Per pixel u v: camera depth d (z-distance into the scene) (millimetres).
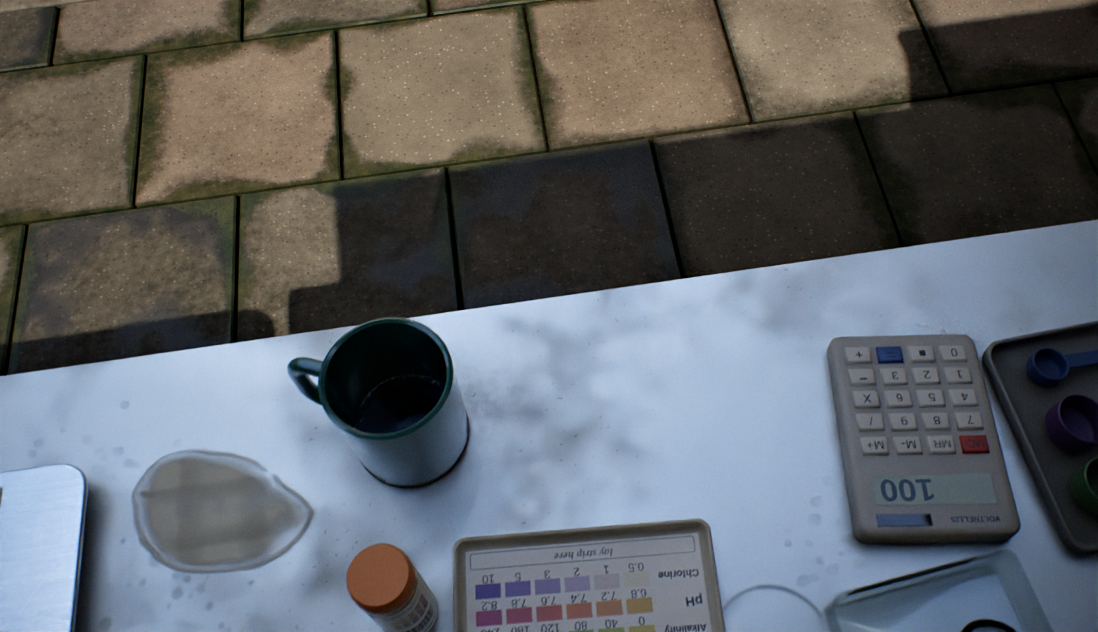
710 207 1818
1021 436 647
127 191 1886
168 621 621
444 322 717
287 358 708
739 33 2022
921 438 643
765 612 610
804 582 618
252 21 2090
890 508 619
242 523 650
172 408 692
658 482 653
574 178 1861
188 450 677
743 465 656
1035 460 636
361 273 1778
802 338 700
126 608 626
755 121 1916
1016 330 696
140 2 2130
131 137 1950
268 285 1774
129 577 636
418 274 1773
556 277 1758
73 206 1874
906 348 679
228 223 1842
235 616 621
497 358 701
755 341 700
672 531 632
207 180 1893
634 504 646
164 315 1751
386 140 1922
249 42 2062
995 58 1963
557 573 622
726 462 658
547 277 1759
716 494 647
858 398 657
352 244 1809
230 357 710
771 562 625
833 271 725
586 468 659
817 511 639
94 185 1896
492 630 607
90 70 2040
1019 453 653
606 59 2001
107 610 626
